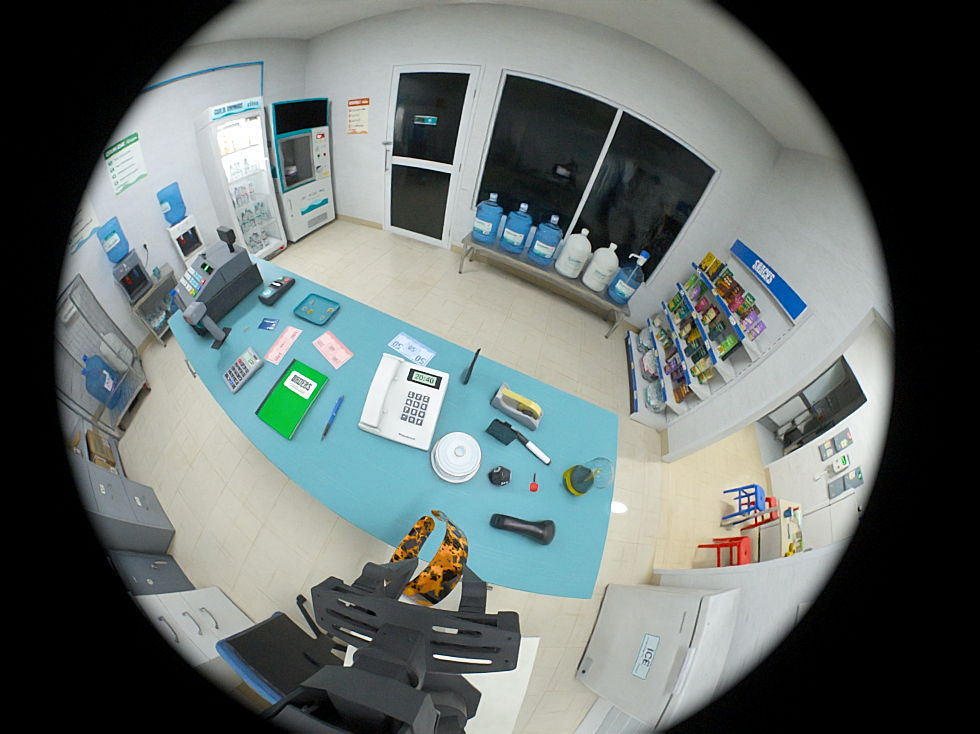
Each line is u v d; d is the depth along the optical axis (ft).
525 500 1.694
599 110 3.952
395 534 1.359
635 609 2.011
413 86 4.657
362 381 2.057
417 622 0.274
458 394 2.189
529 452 1.965
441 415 2.030
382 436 1.769
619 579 3.161
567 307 8.479
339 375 2.036
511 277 8.885
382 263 7.964
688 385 4.620
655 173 4.545
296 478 1.394
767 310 2.762
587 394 6.185
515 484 1.769
